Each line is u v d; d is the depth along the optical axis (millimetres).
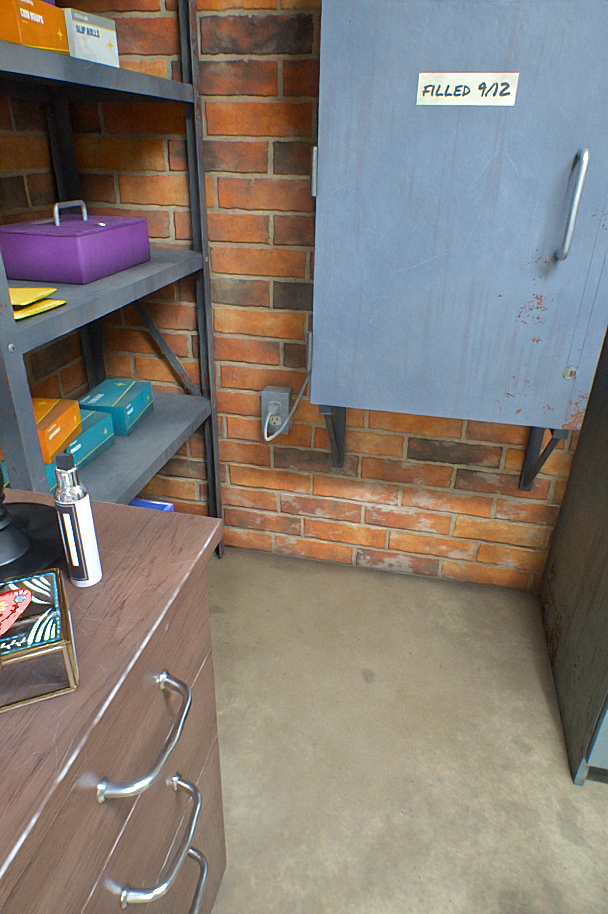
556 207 1055
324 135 1083
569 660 1349
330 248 1170
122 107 1389
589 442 1401
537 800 1191
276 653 1519
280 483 1761
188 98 1263
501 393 1225
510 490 1611
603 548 1210
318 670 1473
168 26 1294
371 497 1715
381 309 1201
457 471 1620
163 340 1601
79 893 516
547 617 1593
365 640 1565
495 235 1096
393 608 1675
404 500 1696
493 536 1686
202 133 1346
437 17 971
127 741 575
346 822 1145
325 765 1248
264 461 1739
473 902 1028
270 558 1865
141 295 1164
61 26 1037
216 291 1539
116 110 1394
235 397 1665
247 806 1168
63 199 1464
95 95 1358
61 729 458
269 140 1352
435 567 1776
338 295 1207
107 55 1182
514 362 1191
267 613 1647
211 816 906
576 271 1094
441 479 1641
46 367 1496
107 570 628
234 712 1360
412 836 1124
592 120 988
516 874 1069
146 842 656
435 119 1035
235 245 1475
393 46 1001
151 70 1340
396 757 1268
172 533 689
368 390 1285
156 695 632
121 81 1008
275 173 1381
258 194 1409
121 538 678
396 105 1038
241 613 1645
